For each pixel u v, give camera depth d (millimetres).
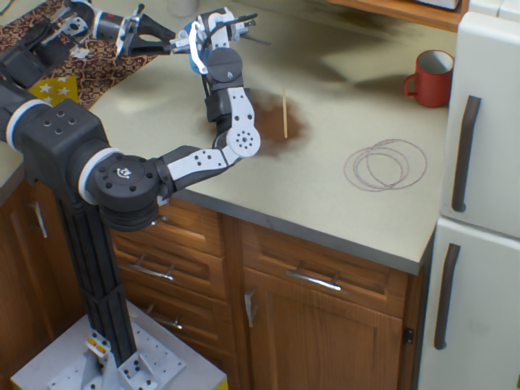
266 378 2594
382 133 2242
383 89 2334
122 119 2305
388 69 2378
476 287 1908
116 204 1751
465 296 1939
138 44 2118
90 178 1783
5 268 2330
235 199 2133
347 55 2416
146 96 2352
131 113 2317
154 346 2417
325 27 2486
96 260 2063
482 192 1736
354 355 2360
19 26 2535
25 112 1879
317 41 2454
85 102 2343
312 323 2343
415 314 2192
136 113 2316
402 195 2121
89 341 2255
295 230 2099
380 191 2131
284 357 2498
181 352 2415
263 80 2371
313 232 2079
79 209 1860
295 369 2509
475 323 1981
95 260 2063
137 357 2332
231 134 1856
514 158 1654
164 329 2460
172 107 2324
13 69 2114
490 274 1868
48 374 2391
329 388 2503
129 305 2511
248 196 2137
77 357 2418
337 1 1895
